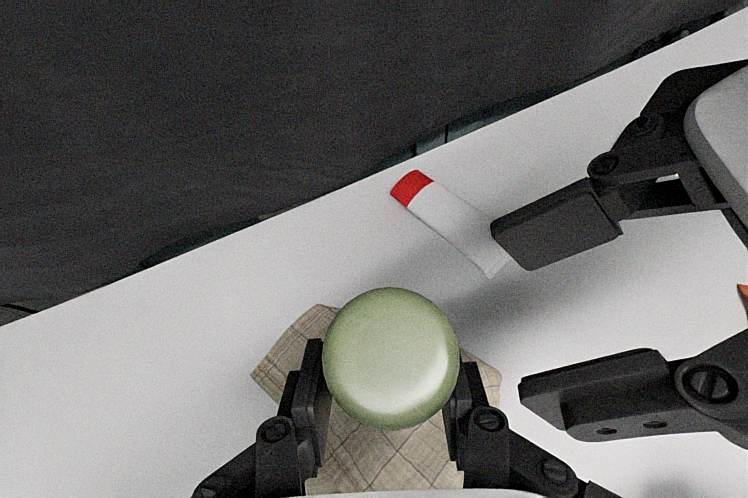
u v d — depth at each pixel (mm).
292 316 412
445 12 399
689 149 147
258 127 384
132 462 363
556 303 396
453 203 436
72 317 434
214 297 430
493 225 181
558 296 399
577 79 529
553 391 131
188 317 422
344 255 440
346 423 326
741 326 375
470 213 430
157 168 389
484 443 136
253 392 381
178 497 348
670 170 150
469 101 505
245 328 411
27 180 347
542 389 133
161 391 389
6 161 332
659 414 121
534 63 496
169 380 393
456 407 151
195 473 354
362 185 483
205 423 372
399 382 134
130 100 333
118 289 444
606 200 166
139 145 365
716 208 159
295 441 141
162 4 290
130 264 452
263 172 427
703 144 139
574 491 128
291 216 471
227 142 386
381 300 141
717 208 159
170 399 385
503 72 489
